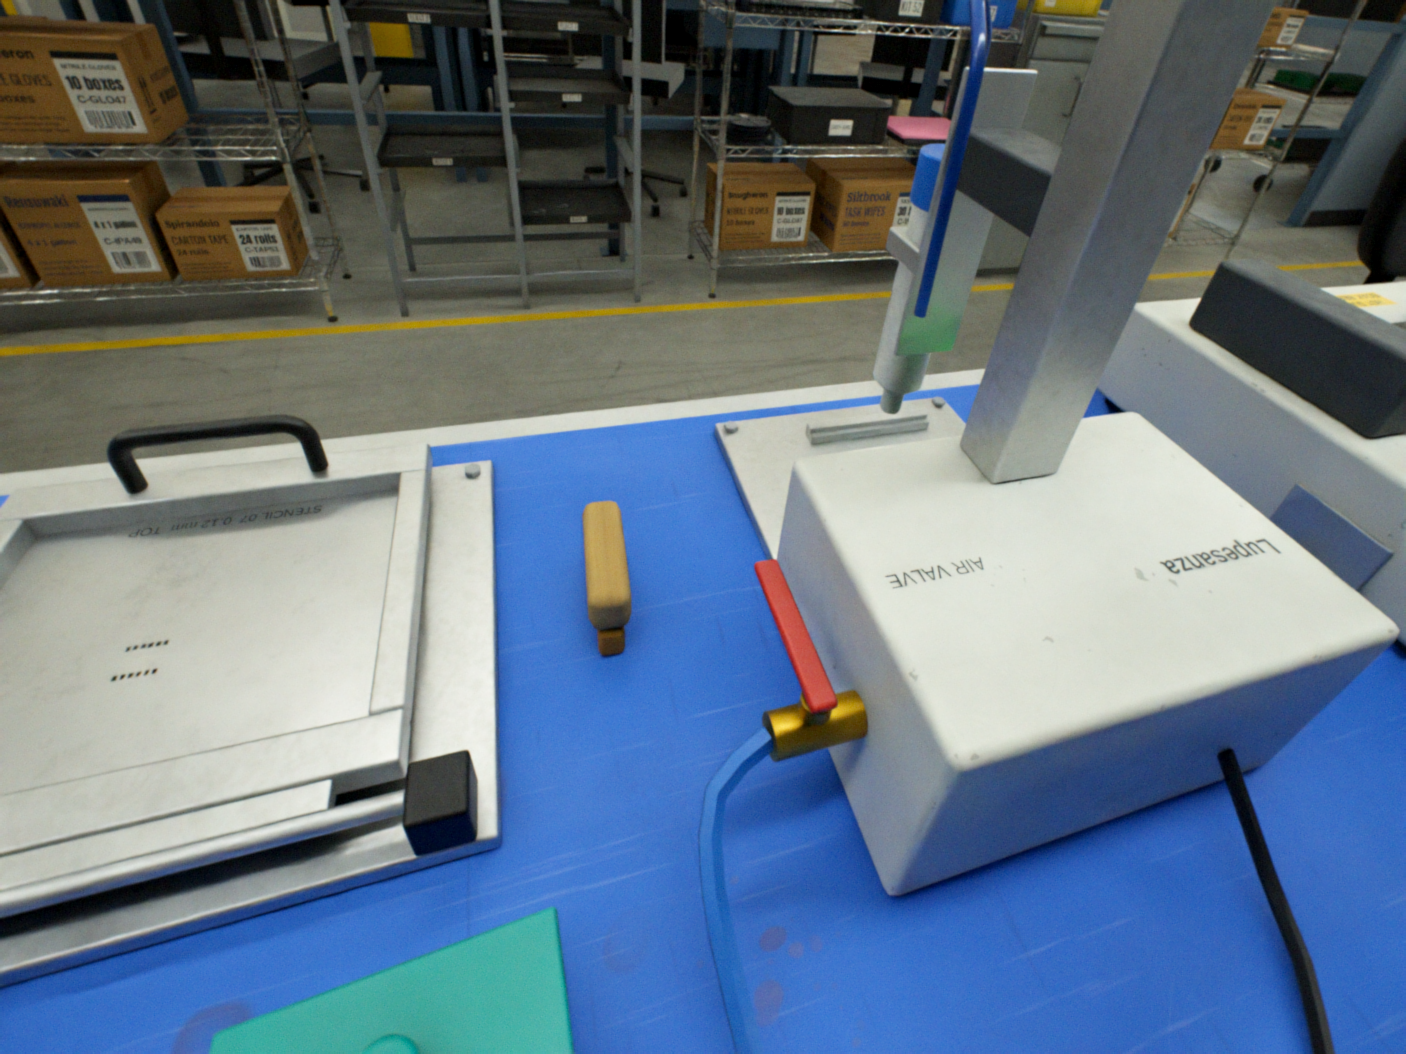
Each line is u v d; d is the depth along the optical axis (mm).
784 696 332
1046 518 297
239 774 251
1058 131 2773
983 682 229
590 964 243
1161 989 252
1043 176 264
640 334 2455
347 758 259
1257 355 454
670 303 2664
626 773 296
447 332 2348
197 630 310
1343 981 259
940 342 386
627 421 498
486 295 2581
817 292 2860
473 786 263
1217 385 469
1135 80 219
